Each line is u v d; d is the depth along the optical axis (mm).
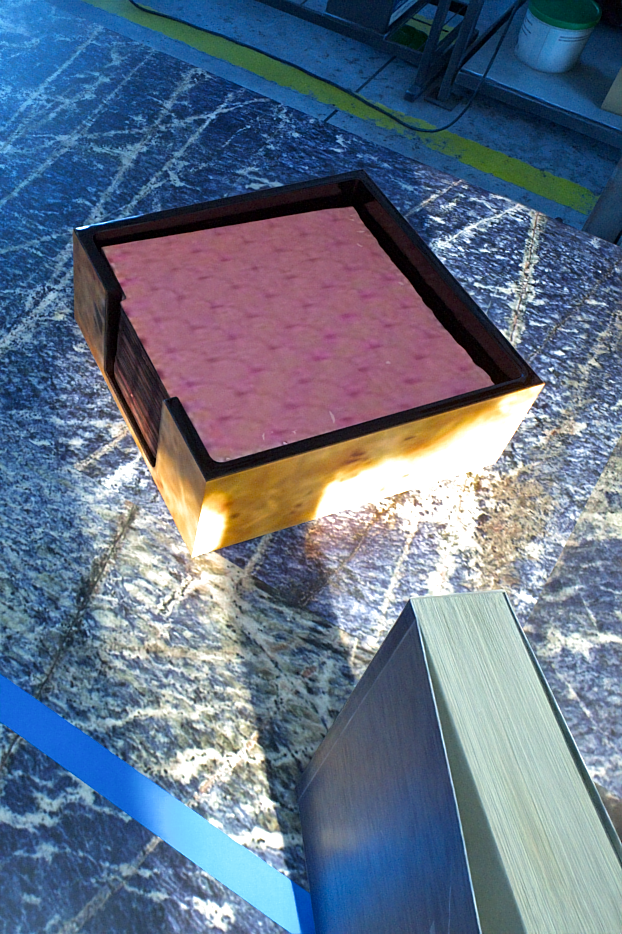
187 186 656
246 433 446
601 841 225
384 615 461
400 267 541
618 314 604
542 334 588
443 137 2165
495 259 629
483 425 477
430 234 641
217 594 461
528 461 526
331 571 474
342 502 487
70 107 703
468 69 2162
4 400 528
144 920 372
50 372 543
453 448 485
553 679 446
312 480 454
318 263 527
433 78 2286
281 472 435
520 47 2181
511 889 217
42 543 473
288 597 463
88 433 518
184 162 672
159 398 473
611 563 488
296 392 465
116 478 500
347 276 523
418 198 664
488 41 2244
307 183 549
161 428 459
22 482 495
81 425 521
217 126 701
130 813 396
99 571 465
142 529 482
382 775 287
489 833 226
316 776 370
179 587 462
